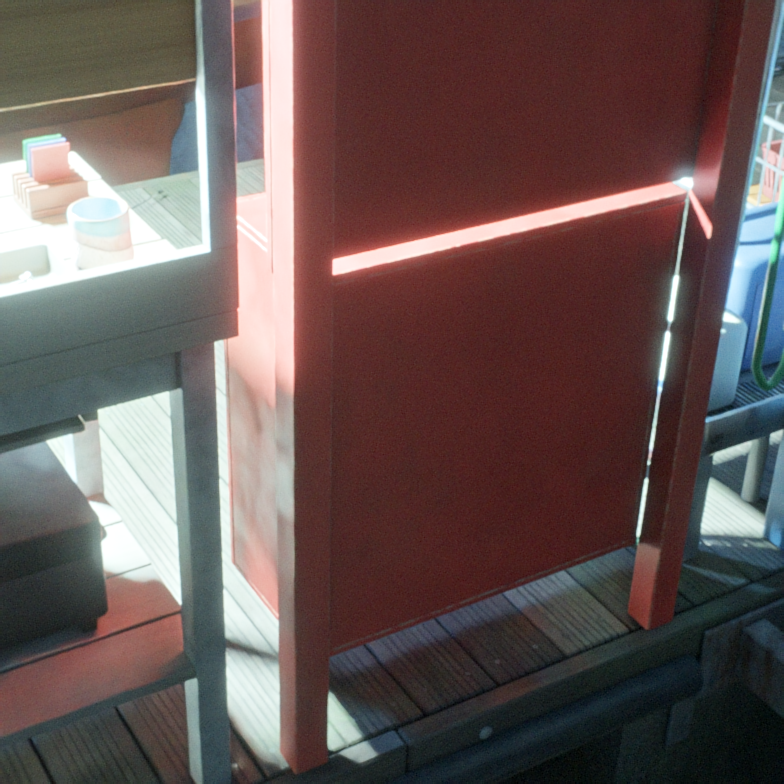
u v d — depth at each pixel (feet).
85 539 6.789
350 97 5.977
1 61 5.037
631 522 8.309
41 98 5.175
